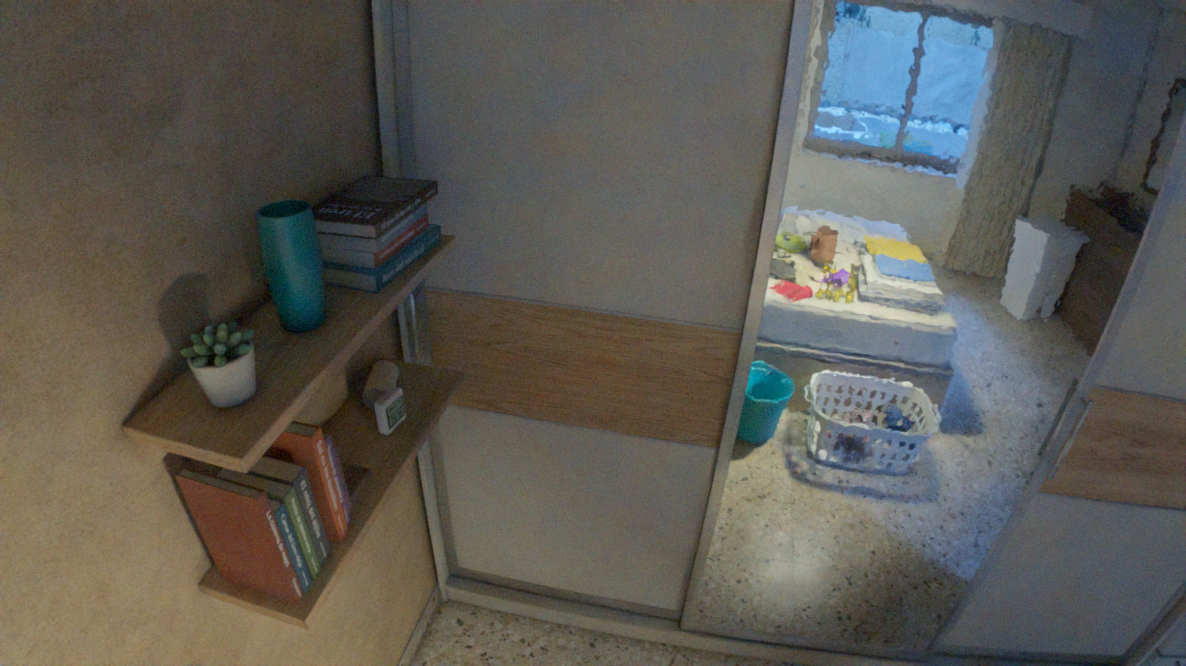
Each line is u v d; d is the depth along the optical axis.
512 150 1.311
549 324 1.515
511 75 1.228
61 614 0.657
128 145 0.694
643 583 1.932
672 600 1.950
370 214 1.051
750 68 1.131
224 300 0.935
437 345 1.615
